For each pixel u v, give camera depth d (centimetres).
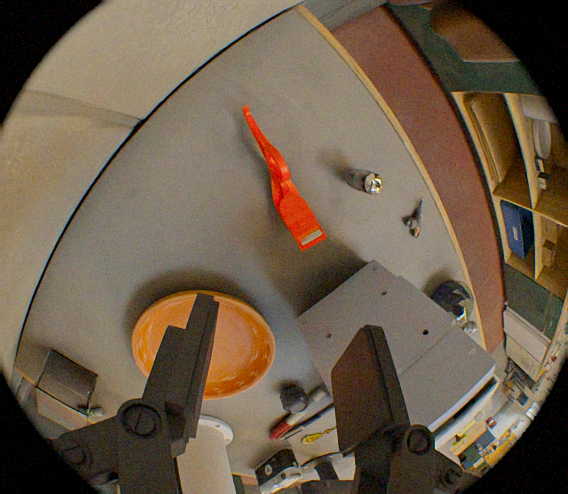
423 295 19.9
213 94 21.0
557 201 96.3
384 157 27.3
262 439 41.3
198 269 26.7
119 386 29.6
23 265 14.2
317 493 29.5
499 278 203.2
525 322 195.5
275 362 33.9
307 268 29.8
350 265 31.1
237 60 20.2
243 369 31.7
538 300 150.1
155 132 20.9
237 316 28.9
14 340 20.5
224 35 16.5
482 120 113.4
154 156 21.7
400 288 22.0
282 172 20.3
